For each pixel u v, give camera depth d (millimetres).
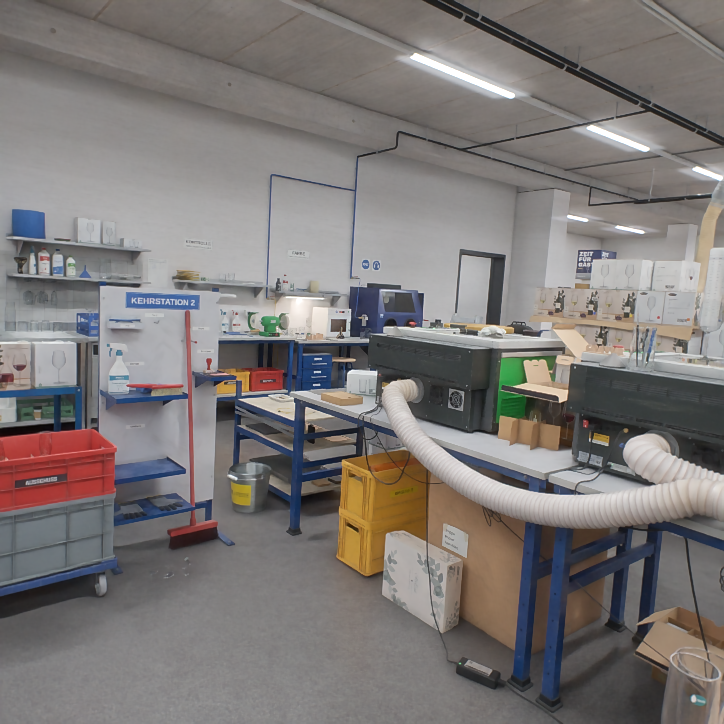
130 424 3159
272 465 4342
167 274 6316
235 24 4850
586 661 2442
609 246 18656
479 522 2602
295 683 2194
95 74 5354
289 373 6568
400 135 7173
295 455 3445
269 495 4111
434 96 6274
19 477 2438
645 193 10979
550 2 4217
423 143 7422
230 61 5647
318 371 6882
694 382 1856
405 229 8359
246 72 5853
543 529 2390
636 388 2027
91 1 4648
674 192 10760
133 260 6060
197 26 4938
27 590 2738
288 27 4838
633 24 4488
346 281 7821
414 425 2540
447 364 2661
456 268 9119
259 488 3772
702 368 1954
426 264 8705
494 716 2090
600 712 2150
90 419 5374
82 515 2611
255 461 4412
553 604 2123
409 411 2621
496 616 2542
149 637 2425
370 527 2985
